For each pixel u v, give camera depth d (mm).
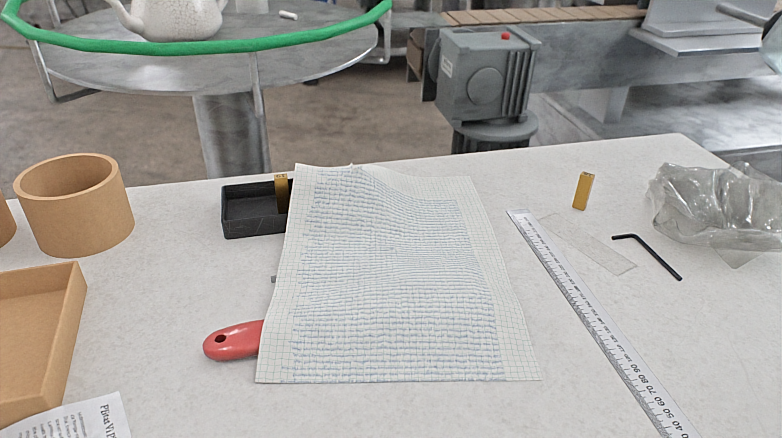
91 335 419
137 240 520
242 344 398
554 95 1244
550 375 400
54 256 495
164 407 368
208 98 885
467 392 385
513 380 394
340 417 365
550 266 503
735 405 382
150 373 391
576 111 1171
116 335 420
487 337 419
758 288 487
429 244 525
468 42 838
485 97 859
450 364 402
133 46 614
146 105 2681
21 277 438
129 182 2079
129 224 526
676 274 494
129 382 384
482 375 397
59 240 483
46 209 464
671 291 480
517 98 873
